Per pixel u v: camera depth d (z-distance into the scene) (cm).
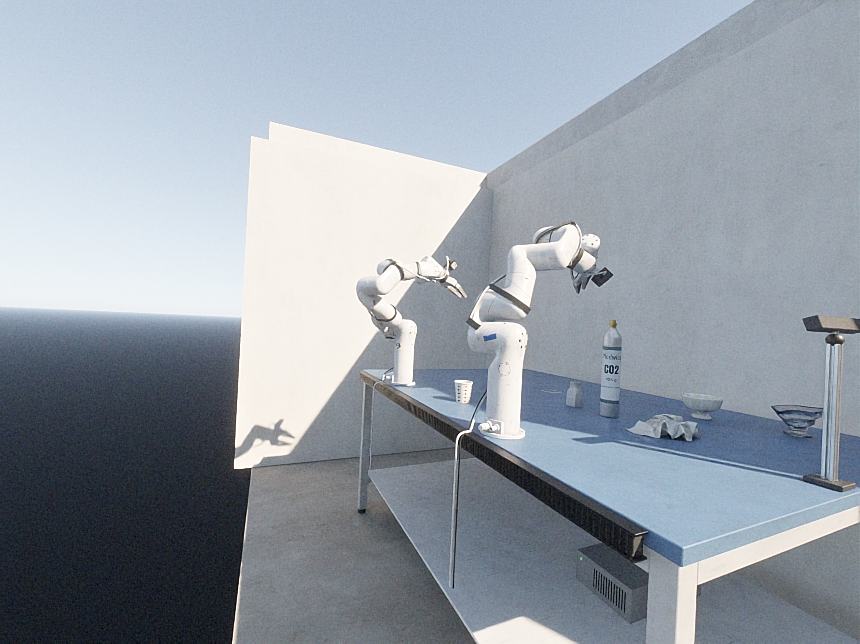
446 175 351.6
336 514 216.7
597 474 76.9
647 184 209.8
